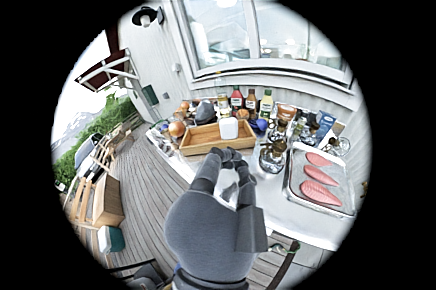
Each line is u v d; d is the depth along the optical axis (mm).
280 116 335
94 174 1548
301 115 277
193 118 636
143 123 4539
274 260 330
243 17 538
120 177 1562
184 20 241
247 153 307
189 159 348
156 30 332
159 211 937
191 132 441
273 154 205
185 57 485
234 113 519
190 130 432
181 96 929
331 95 150
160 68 754
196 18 576
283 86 310
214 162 101
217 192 234
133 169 1667
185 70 590
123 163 1975
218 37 1104
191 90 774
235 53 2200
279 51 2261
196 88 688
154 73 871
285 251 346
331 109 192
